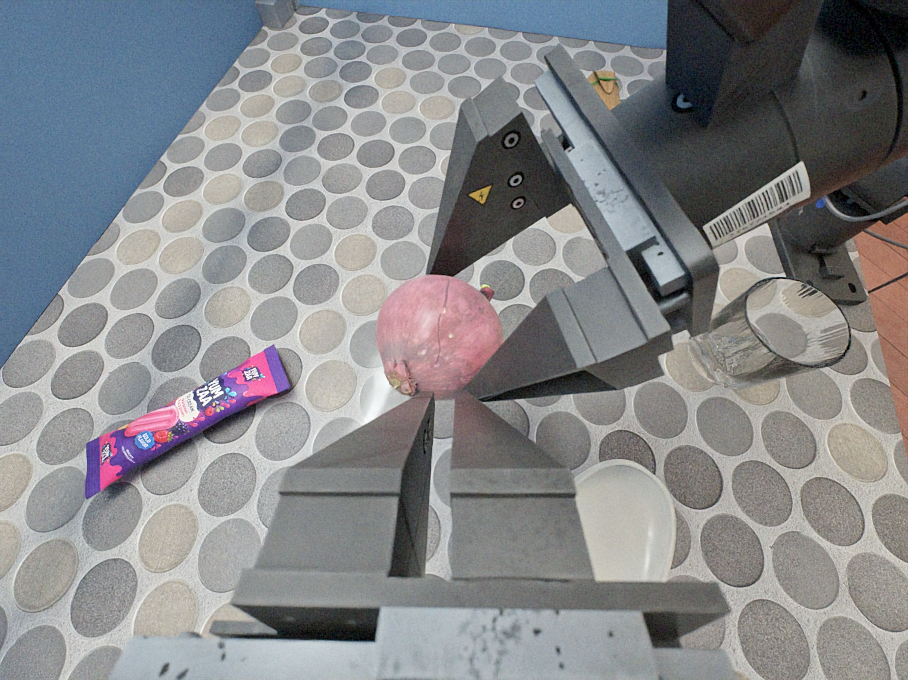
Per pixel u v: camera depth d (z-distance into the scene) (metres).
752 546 0.312
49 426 0.364
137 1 0.440
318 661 0.055
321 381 0.378
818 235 0.401
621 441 0.349
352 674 0.053
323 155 0.510
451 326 0.168
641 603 0.054
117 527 0.327
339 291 0.421
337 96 0.560
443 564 0.311
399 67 0.586
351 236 0.452
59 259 0.421
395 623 0.053
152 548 0.320
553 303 0.105
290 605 0.056
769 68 0.084
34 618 0.300
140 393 0.376
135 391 0.377
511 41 0.610
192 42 0.520
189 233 0.459
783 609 0.294
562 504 0.069
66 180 0.411
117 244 0.454
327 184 0.488
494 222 0.181
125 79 0.446
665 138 0.102
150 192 0.488
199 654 0.056
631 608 0.054
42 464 0.349
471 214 0.171
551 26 0.602
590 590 0.056
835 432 0.349
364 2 0.637
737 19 0.063
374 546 0.065
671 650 0.054
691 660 0.053
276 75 0.584
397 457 0.081
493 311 0.186
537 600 0.055
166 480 0.342
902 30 0.080
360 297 0.417
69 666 0.287
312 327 0.403
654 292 0.142
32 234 0.391
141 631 0.296
